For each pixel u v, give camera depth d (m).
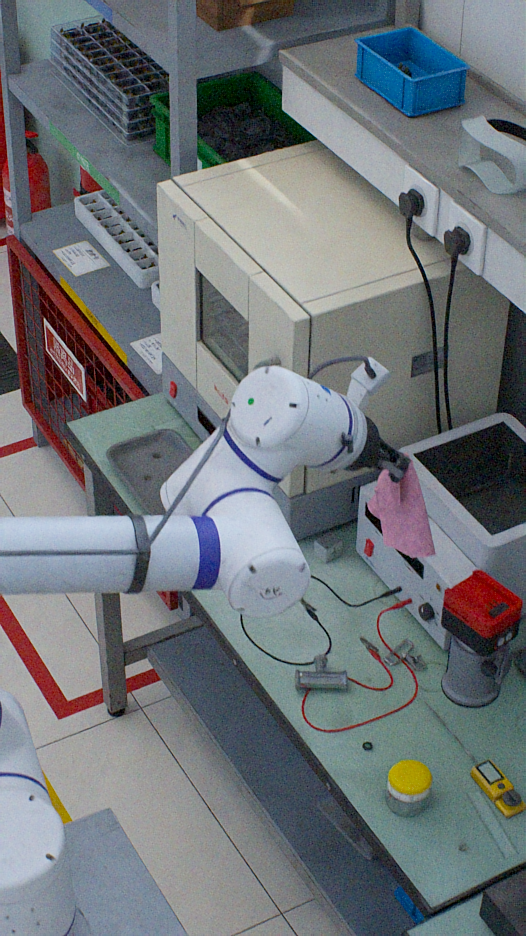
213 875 3.103
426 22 2.729
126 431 2.896
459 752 2.349
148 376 3.219
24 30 4.541
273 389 1.912
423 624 2.519
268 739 3.114
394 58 2.594
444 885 2.168
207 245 2.562
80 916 2.176
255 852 3.148
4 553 1.706
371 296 2.422
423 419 2.645
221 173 2.691
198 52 2.644
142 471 2.813
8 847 1.996
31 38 4.510
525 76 2.533
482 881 2.174
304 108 2.659
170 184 2.665
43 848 1.997
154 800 3.240
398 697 2.429
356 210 2.609
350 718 2.396
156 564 1.814
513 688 2.447
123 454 2.840
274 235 2.546
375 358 2.502
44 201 4.529
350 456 2.013
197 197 2.630
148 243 3.534
